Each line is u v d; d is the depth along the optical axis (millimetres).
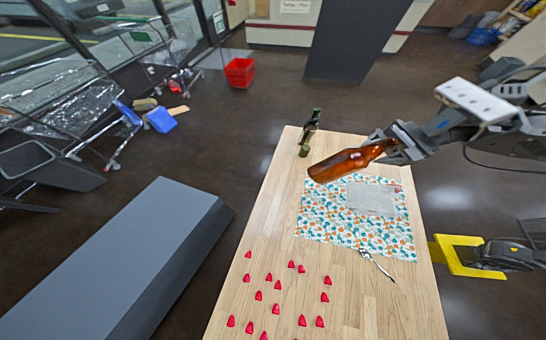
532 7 3329
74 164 1311
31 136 1364
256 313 444
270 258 520
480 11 3518
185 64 2910
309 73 2529
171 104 2310
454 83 219
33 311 513
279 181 686
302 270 484
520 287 1067
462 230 1277
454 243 650
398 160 290
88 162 1717
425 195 1453
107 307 516
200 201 723
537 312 995
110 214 1386
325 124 2023
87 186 1462
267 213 606
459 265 607
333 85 2557
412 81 2599
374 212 597
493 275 588
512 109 184
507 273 1112
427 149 273
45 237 1283
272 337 417
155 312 732
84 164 1560
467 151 1743
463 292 1055
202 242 843
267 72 2832
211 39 3369
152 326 787
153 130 1996
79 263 588
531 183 1511
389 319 434
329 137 833
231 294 469
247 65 2447
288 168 724
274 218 595
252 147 1814
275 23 3012
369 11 1762
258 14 3145
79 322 497
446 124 250
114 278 561
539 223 1301
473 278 1098
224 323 433
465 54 3165
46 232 1306
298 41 3198
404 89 2466
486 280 1090
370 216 594
